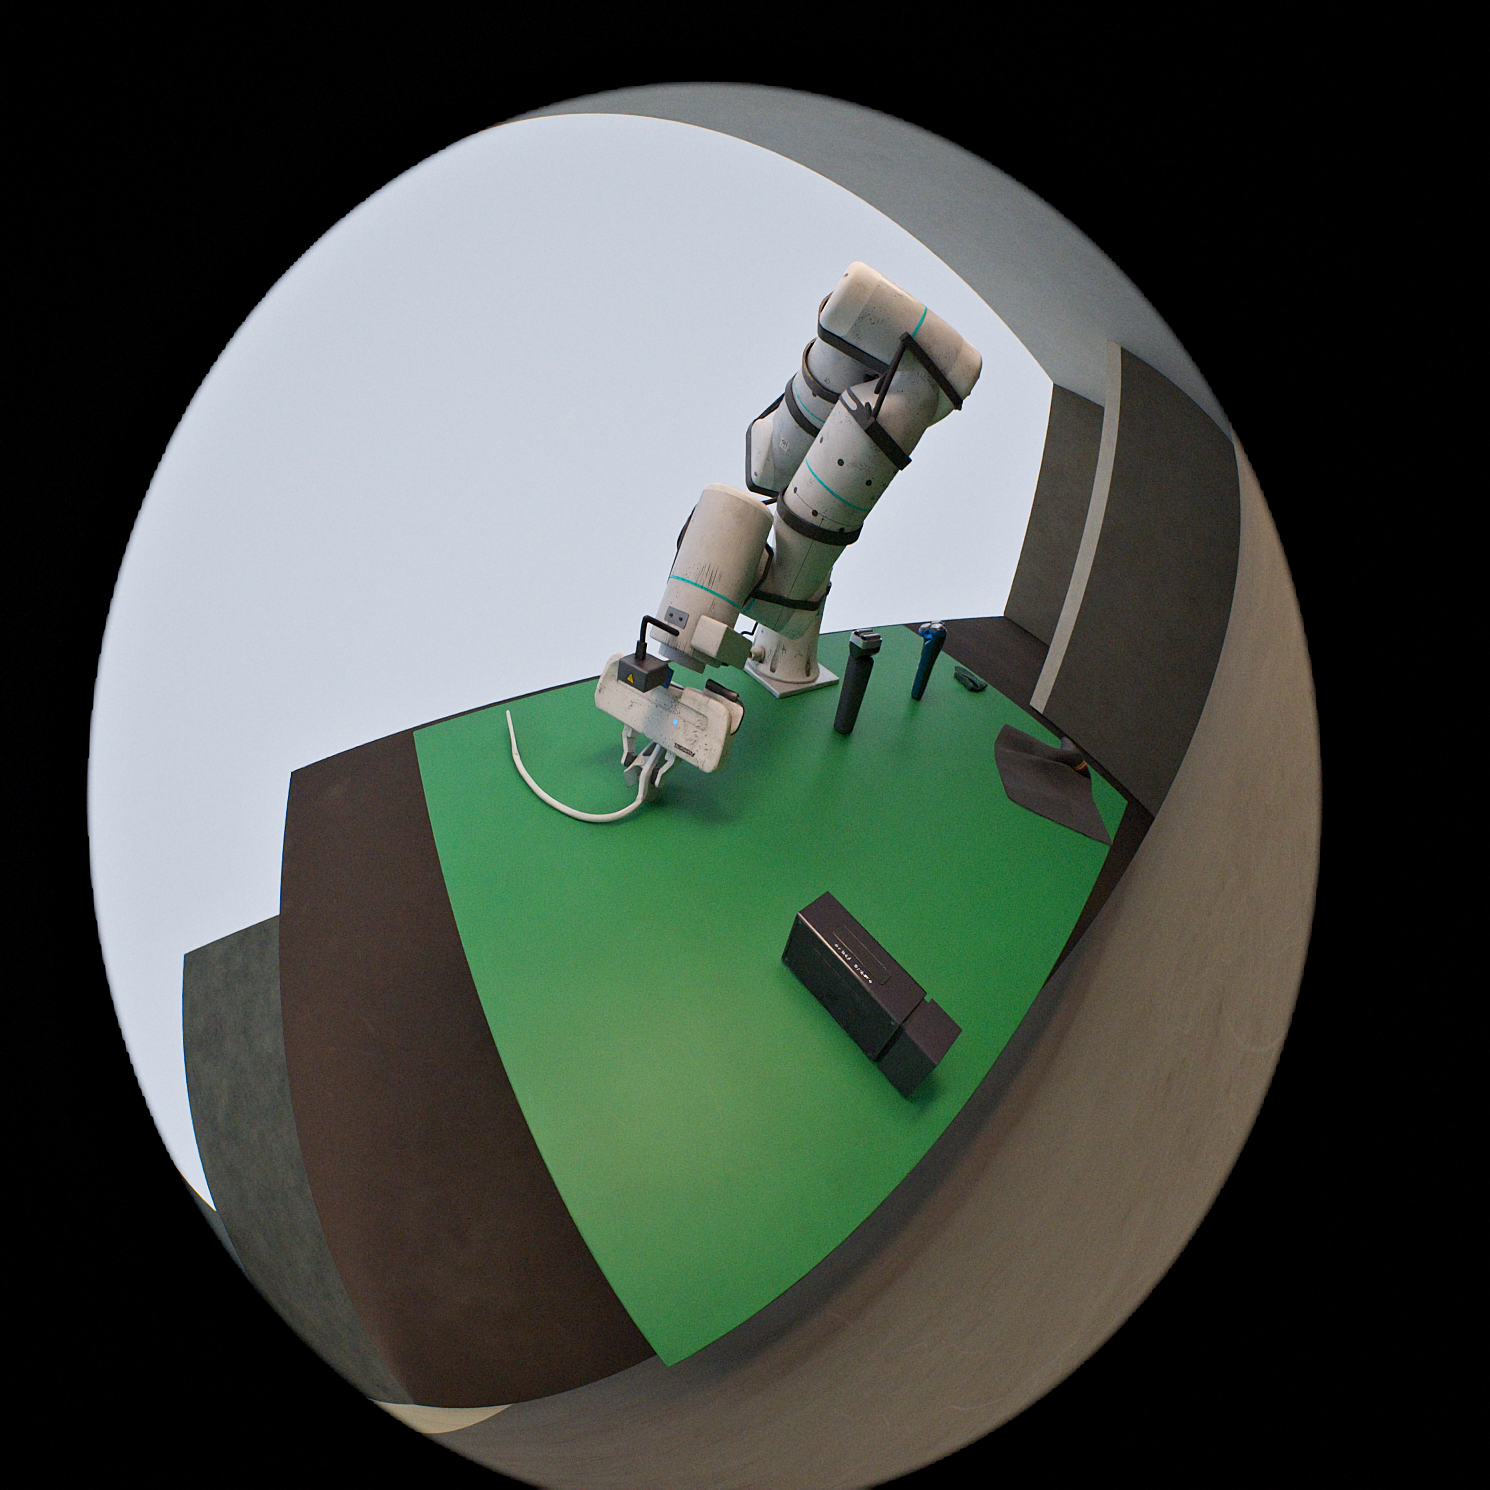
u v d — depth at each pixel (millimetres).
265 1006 3806
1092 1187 145
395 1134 839
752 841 642
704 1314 261
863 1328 234
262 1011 3744
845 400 447
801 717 883
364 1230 635
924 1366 122
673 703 611
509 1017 425
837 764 793
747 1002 477
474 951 468
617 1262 286
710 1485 74
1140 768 2342
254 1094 2999
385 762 1739
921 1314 189
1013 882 644
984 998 498
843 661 1095
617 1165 346
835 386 495
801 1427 124
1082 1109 248
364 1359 1363
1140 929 412
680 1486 76
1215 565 1398
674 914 544
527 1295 663
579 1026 433
